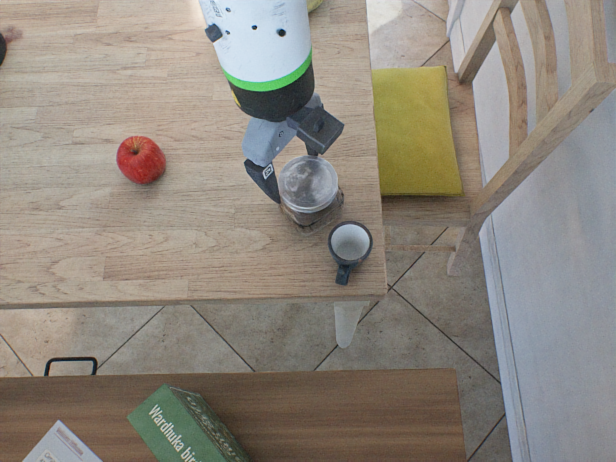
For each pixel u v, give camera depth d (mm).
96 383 1068
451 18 1867
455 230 1653
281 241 851
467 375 1486
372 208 867
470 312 1553
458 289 1581
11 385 1073
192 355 1536
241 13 478
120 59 1005
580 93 757
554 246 1139
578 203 1026
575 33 819
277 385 1053
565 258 1089
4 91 986
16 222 882
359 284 819
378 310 1566
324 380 1054
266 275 830
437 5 2003
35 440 1031
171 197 888
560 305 1118
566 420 1105
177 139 932
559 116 812
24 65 1008
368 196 875
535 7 949
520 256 1339
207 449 792
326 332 1547
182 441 797
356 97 951
